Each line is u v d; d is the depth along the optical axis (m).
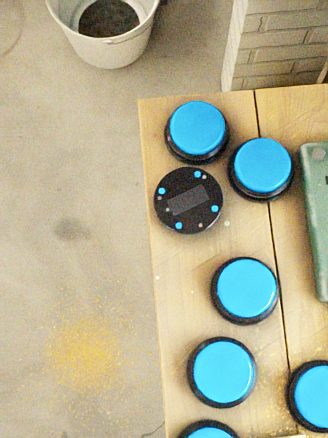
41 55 1.991
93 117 1.947
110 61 1.907
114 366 1.791
